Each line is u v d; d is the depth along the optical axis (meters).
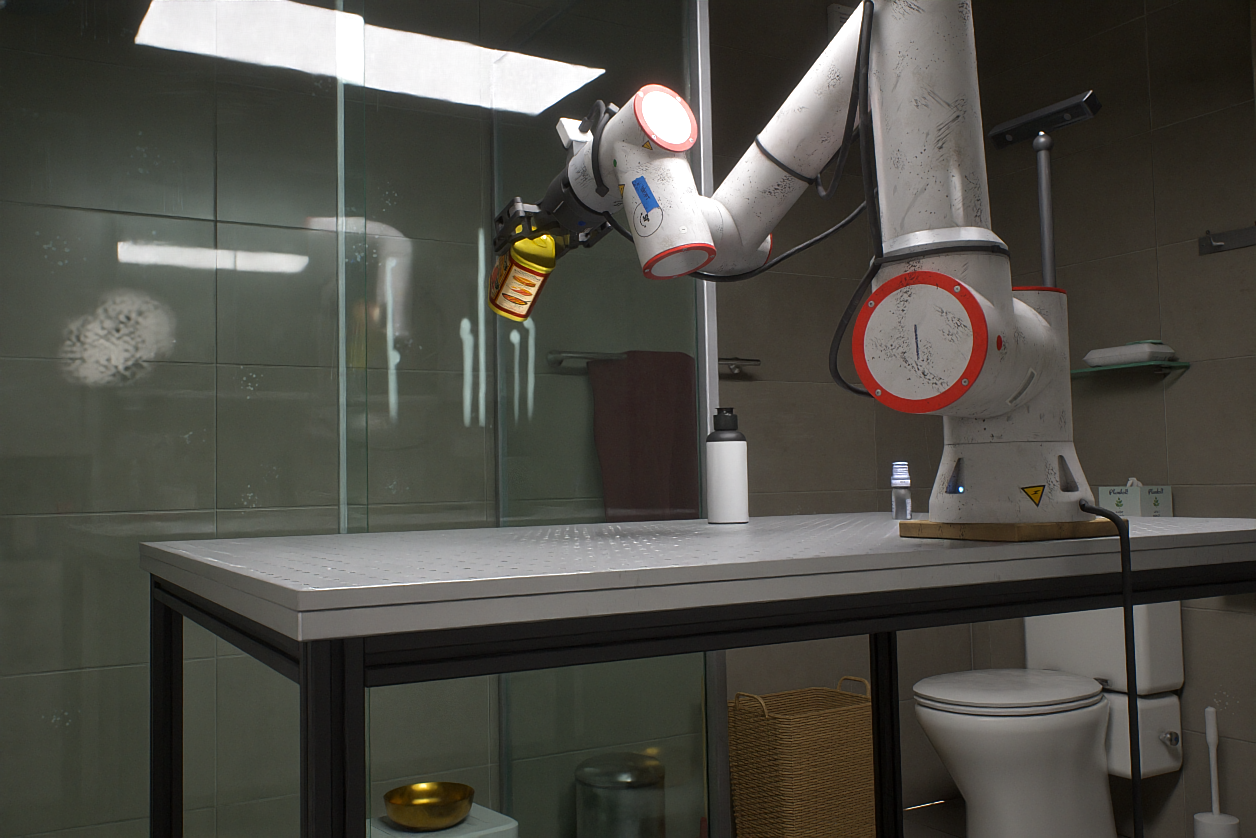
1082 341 3.110
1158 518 1.428
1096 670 2.855
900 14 0.975
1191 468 2.832
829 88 1.182
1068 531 1.021
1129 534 1.085
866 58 0.979
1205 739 2.794
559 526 1.595
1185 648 2.841
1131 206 2.985
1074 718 2.615
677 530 1.385
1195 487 2.823
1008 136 1.632
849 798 2.980
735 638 0.842
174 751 1.342
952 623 0.945
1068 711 2.616
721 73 3.100
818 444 3.189
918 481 3.368
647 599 0.797
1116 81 3.028
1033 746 2.586
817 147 1.209
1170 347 2.885
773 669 3.064
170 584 1.220
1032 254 3.258
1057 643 2.956
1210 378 2.793
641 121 1.186
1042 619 2.998
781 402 3.134
